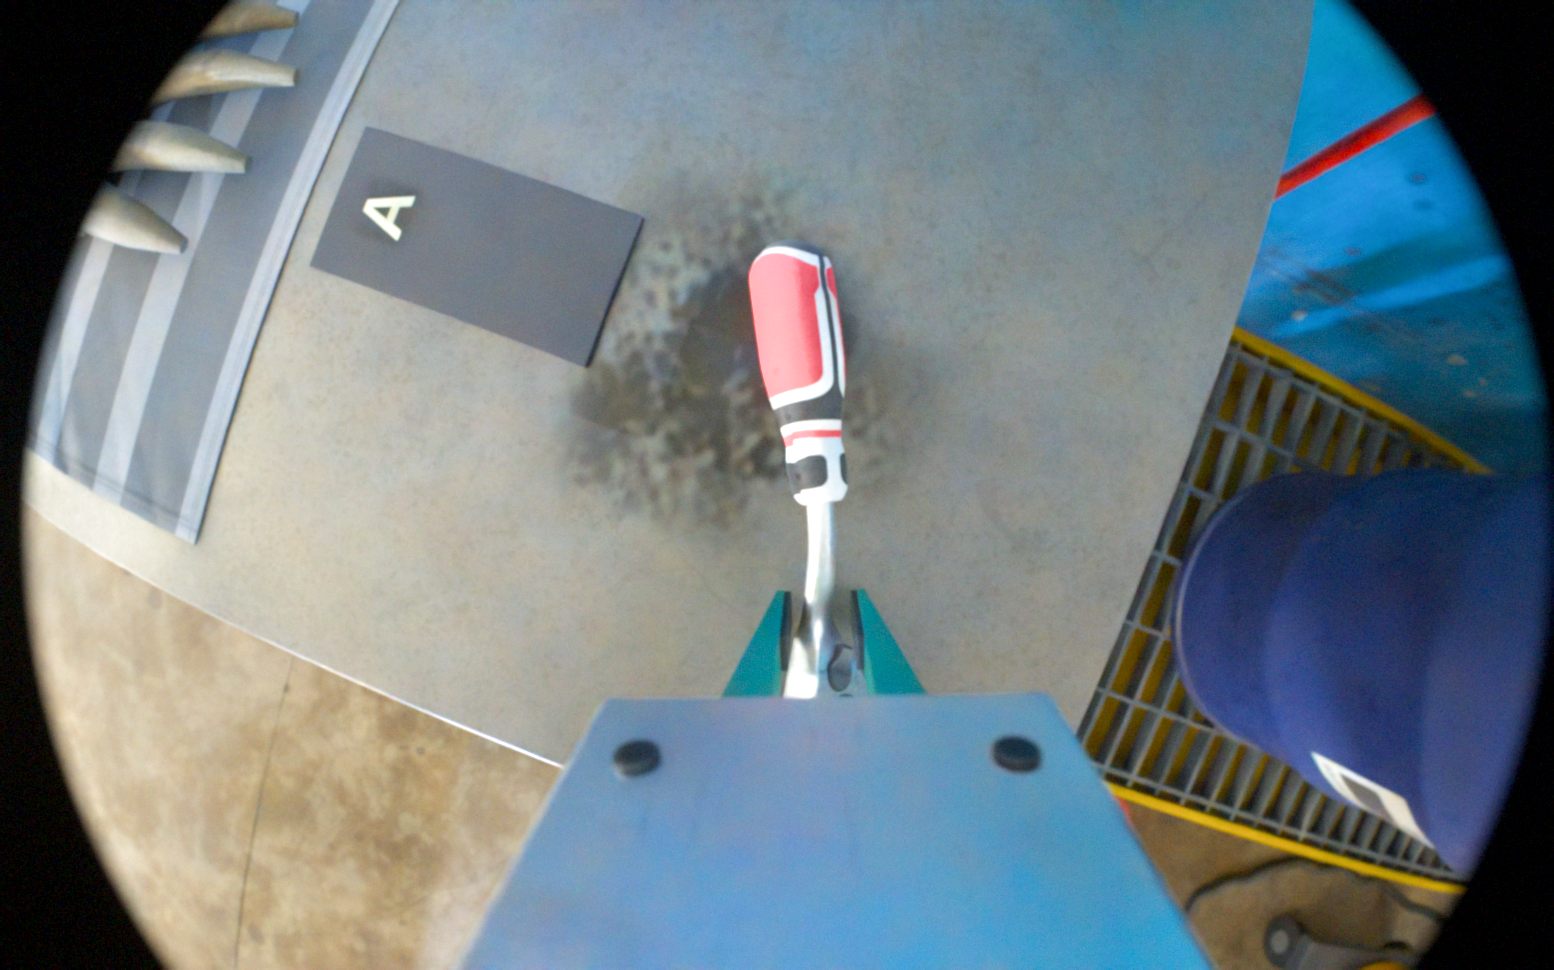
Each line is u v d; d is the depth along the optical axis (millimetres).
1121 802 1043
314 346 203
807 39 199
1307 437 1013
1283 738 673
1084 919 57
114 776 1033
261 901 1049
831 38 199
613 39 198
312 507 206
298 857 1045
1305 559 653
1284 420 1010
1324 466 1016
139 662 1021
